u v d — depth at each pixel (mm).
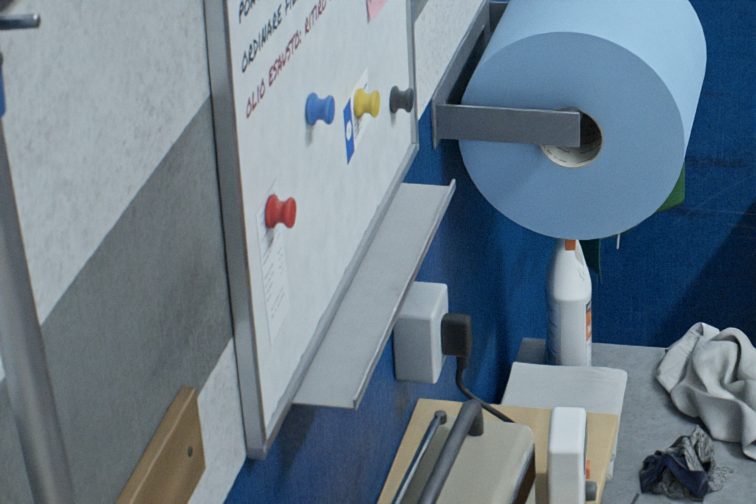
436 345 2056
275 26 1537
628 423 2572
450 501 1759
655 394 2636
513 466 1816
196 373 1423
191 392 1381
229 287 1489
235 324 1503
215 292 1459
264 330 1557
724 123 3541
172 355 1368
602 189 2240
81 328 1193
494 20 2456
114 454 1259
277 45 1547
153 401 1332
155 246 1322
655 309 3716
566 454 1963
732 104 3524
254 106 1497
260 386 1536
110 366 1246
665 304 3710
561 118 2171
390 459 2072
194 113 1388
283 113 1577
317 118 1645
